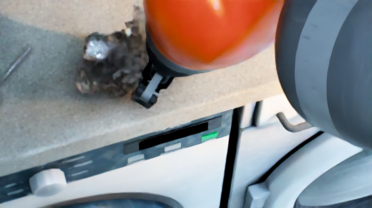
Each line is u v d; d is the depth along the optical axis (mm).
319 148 1392
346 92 590
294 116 1301
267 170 1463
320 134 1433
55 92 1065
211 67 767
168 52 795
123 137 1074
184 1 708
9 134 1035
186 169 1333
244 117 1249
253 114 1254
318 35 606
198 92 1079
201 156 1309
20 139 1033
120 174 1261
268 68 1102
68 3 1125
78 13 1119
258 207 1528
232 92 1082
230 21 710
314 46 607
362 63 580
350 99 590
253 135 1309
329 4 609
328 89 602
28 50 1083
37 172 1147
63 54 1090
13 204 1220
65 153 1056
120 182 1286
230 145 1383
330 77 597
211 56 734
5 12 1113
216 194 1478
